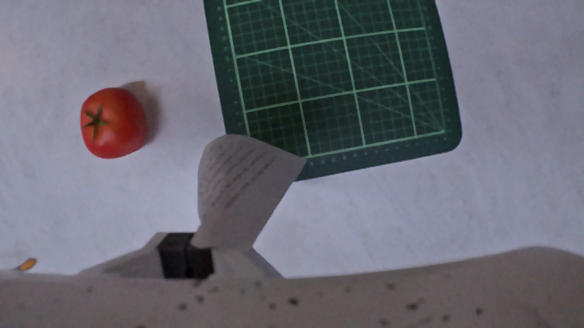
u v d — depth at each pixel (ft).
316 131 0.911
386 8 0.875
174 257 0.300
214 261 0.295
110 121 0.748
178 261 0.301
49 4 0.875
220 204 0.368
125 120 0.766
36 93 0.906
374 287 0.170
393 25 0.880
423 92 0.899
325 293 0.169
